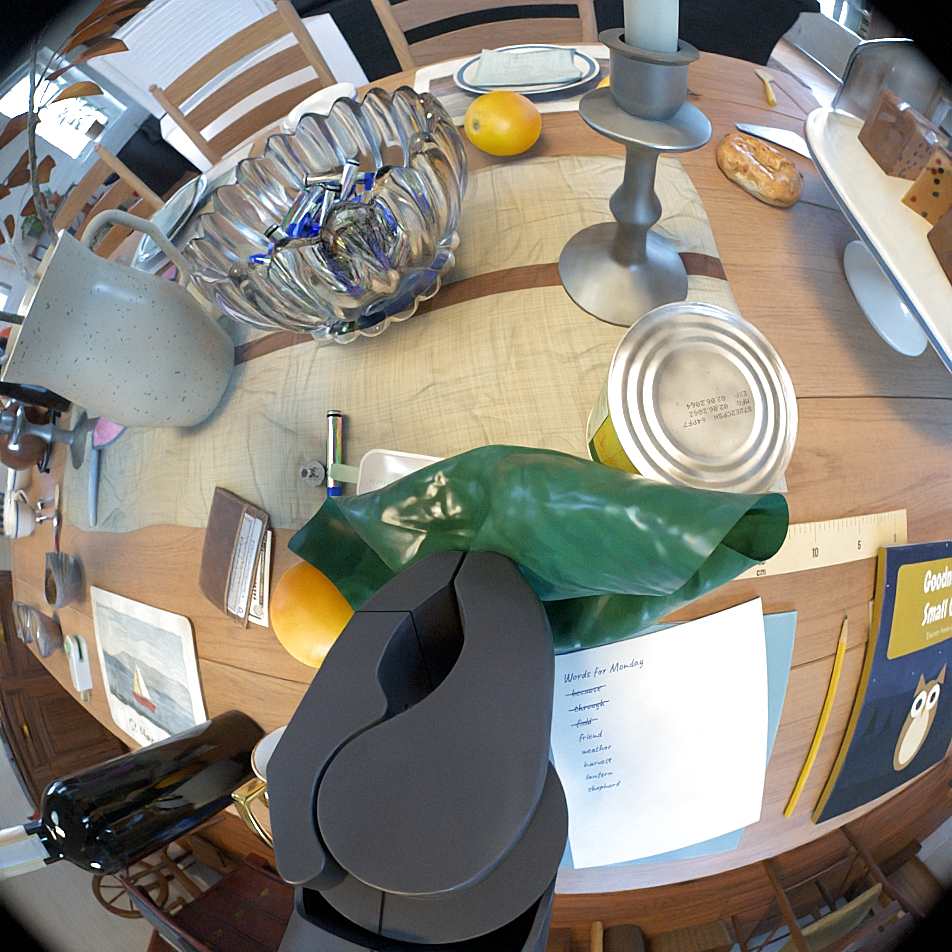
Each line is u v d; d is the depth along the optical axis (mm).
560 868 191
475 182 263
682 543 86
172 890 838
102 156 375
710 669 186
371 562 226
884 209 91
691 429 116
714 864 159
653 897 710
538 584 151
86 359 161
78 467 387
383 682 94
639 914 703
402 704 106
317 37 544
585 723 201
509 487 131
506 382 239
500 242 251
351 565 217
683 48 59
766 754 166
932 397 150
